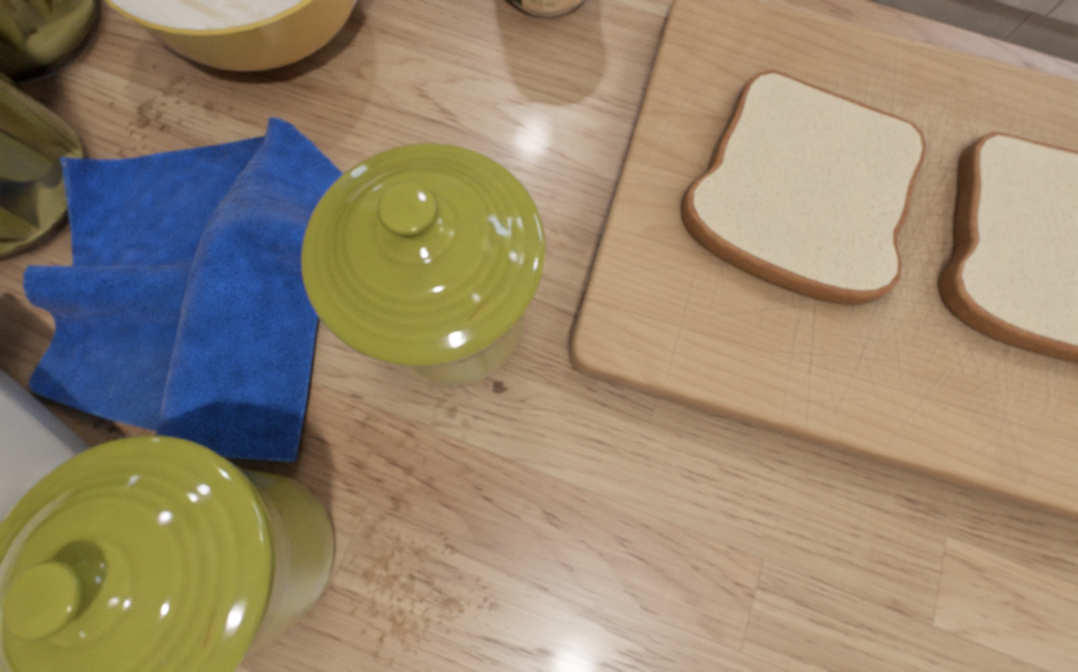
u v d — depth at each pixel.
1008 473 0.255
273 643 0.248
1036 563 0.265
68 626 0.152
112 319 0.277
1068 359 0.268
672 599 0.257
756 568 0.262
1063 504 0.252
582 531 0.265
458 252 0.192
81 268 0.261
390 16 0.350
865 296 0.266
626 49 0.347
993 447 0.258
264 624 0.183
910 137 0.291
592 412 0.281
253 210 0.270
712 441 0.278
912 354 0.271
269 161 0.296
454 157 0.215
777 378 0.266
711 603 0.257
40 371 0.276
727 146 0.287
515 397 0.282
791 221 0.275
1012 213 0.279
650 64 0.344
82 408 0.268
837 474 0.275
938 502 0.272
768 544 0.265
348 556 0.259
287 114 0.328
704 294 0.277
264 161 0.296
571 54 0.345
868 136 0.291
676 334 0.271
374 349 0.194
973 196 0.283
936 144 0.306
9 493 0.199
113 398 0.269
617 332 0.271
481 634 0.251
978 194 0.282
